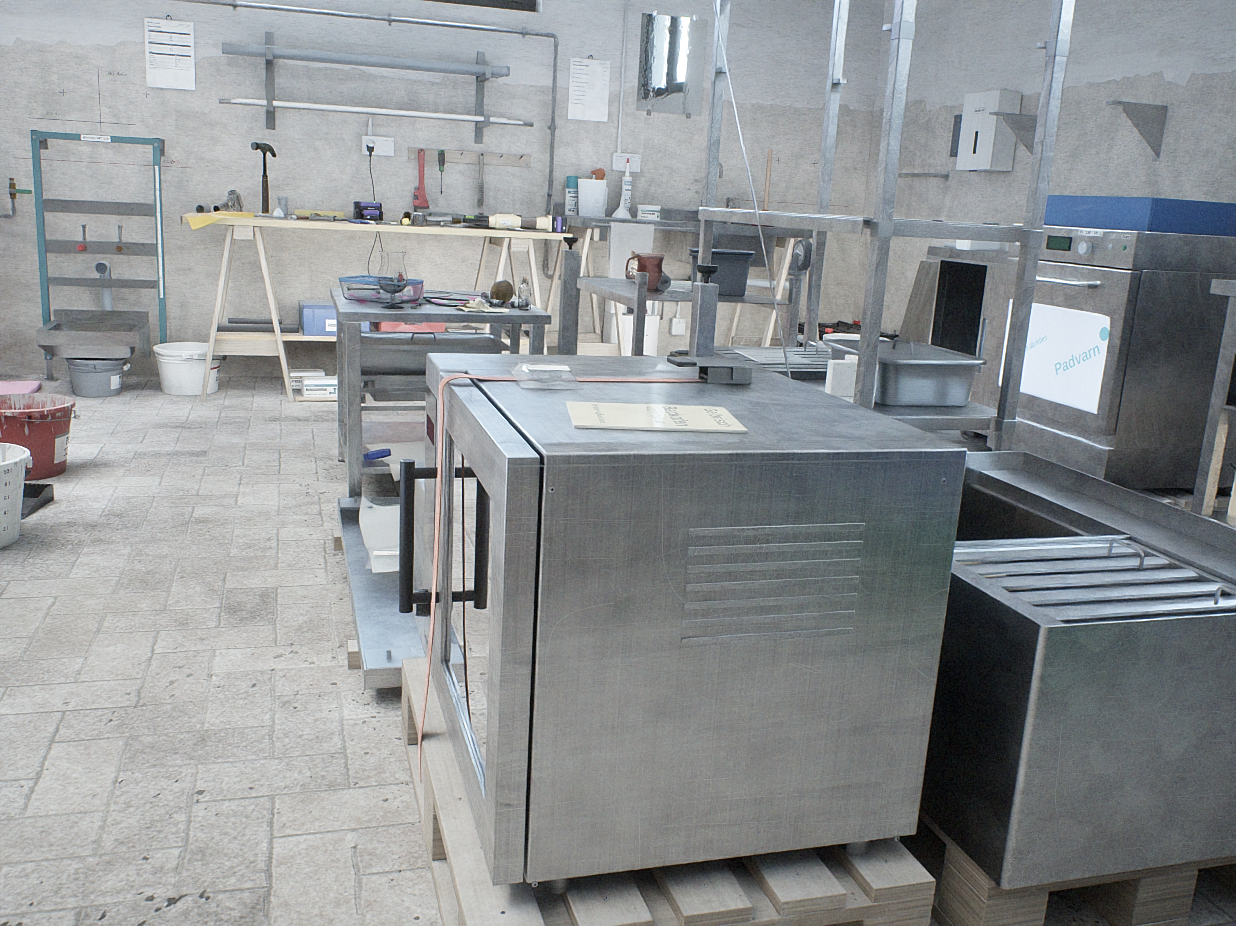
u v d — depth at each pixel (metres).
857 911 1.382
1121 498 2.029
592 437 1.251
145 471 3.651
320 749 1.929
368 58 5.095
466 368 1.683
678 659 1.268
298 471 3.762
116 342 4.699
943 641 1.509
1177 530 1.901
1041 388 3.602
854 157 6.119
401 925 1.481
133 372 5.334
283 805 1.749
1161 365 3.321
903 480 1.296
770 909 1.364
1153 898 1.527
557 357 1.851
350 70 5.284
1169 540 1.844
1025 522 2.297
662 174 5.836
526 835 1.279
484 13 5.395
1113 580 1.657
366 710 2.082
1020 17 4.859
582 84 5.596
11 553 2.809
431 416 1.752
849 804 1.388
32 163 5.000
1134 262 3.205
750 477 1.238
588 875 1.305
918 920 1.414
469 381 1.594
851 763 1.374
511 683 1.216
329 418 4.632
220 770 1.841
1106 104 4.353
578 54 5.568
